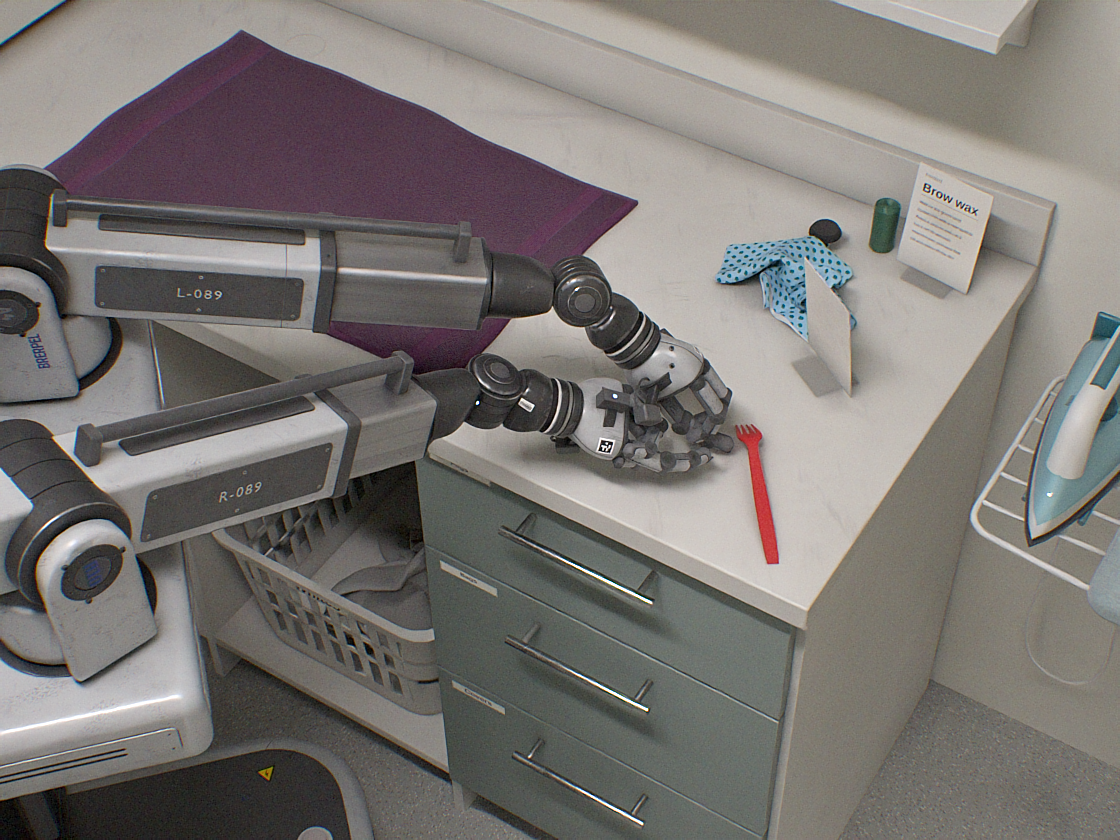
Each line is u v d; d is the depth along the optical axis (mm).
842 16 2089
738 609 1885
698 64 2260
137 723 1467
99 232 1647
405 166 2280
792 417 1969
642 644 2035
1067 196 2075
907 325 2071
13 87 2414
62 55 2466
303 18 2526
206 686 1532
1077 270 2135
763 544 1835
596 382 1835
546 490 1902
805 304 2078
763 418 1968
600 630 2066
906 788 2670
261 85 2406
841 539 1845
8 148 2320
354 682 2680
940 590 2536
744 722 2021
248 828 2333
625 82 2322
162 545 1507
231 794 2369
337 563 2836
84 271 1643
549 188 2244
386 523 2894
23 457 1414
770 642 1891
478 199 2232
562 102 2381
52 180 1685
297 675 2689
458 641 2275
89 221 1655
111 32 2505
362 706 2649
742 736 2042
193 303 1686
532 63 2395
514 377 1767
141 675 1485
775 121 2222
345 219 1689
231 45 2470
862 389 1998
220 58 2448
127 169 2280
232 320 1710
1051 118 2018
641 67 2290
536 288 1753
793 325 2063
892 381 2007
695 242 2178
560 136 2329
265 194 2242
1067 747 2719
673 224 2202
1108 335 2003
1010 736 2733
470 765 2488
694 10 2207
